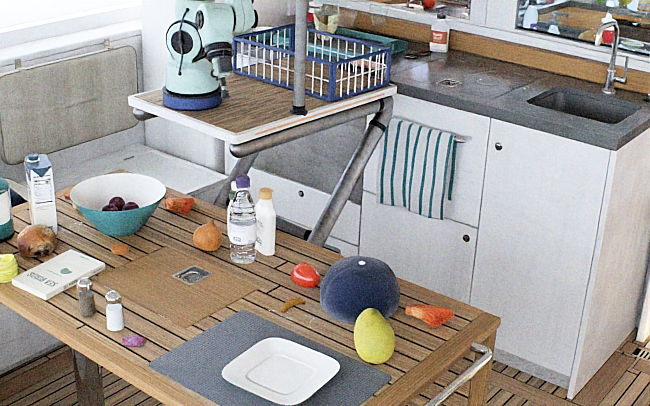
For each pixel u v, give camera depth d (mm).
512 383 3033
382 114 2820
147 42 3704
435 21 3572
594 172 2673
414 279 3226
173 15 3560
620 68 3103
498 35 3418
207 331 1885
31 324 2949
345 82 2777
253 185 3600
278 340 1838
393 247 3244
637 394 2988
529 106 2861
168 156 3746
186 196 2533
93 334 1853
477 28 3464
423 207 3034
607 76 3048
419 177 3005
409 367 1801
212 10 2157
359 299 1927
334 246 3422
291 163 3436
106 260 2159
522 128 2783
